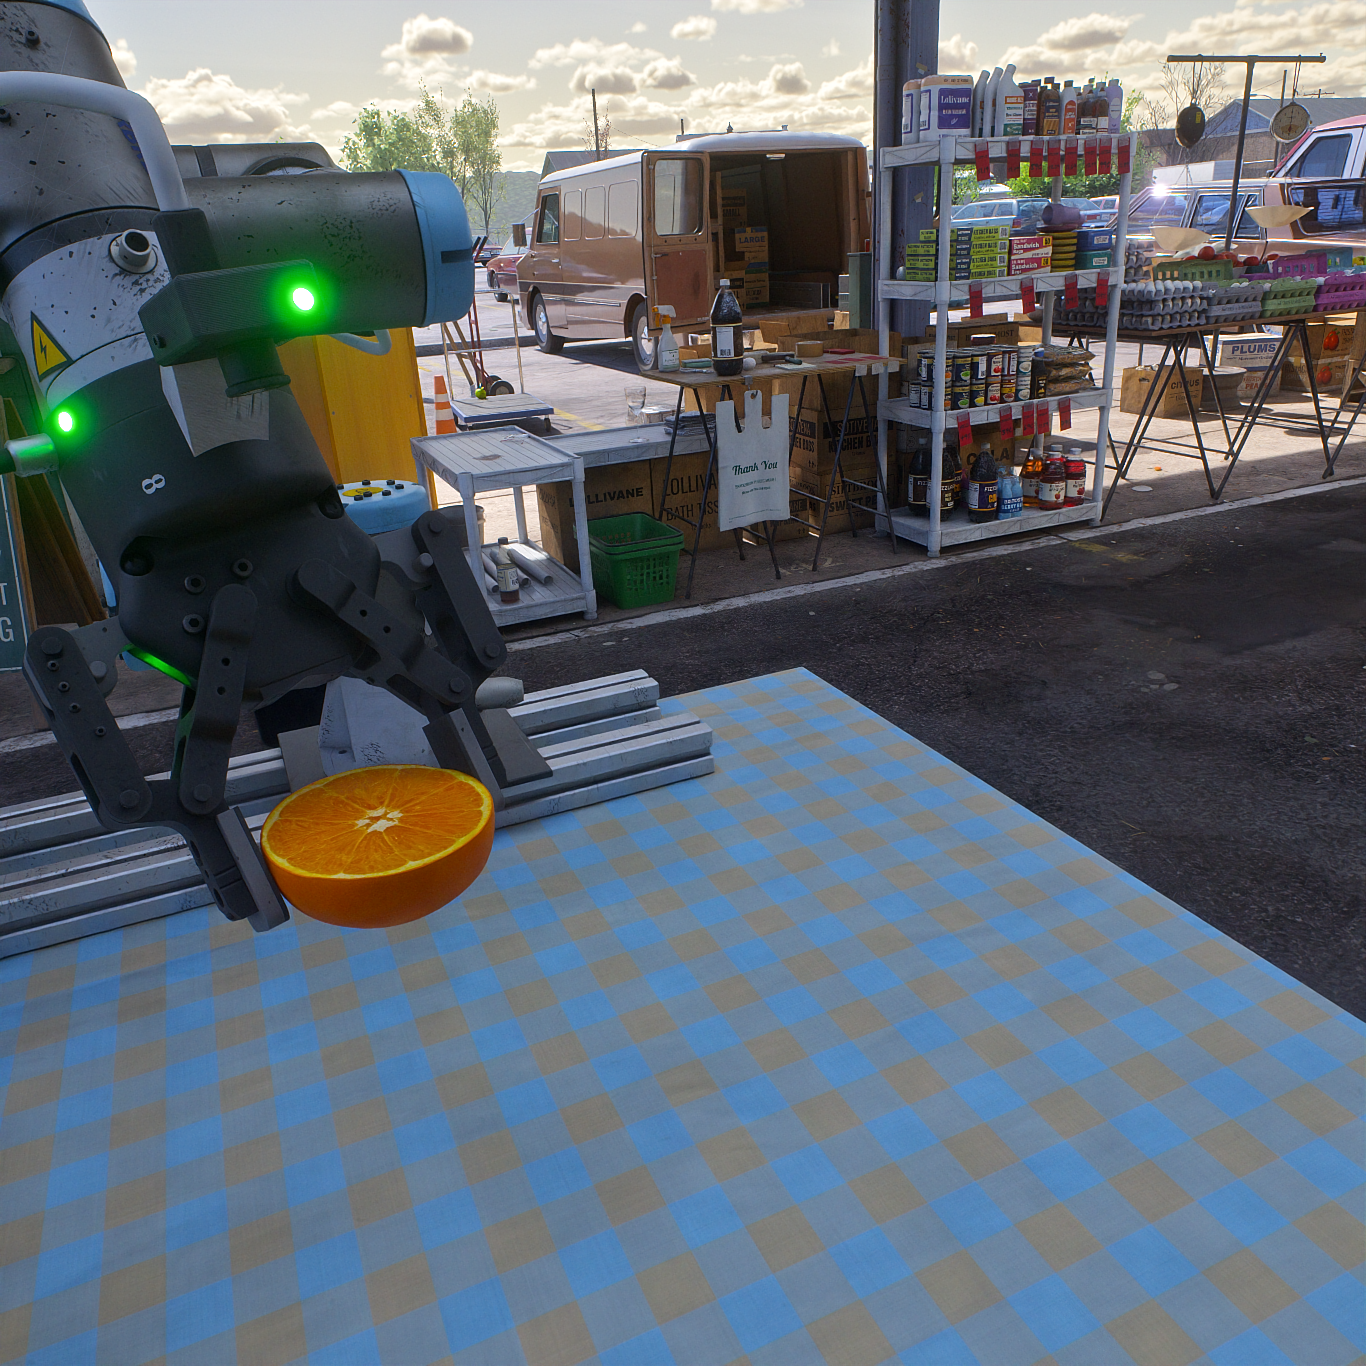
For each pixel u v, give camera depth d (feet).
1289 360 23.470
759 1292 1.475
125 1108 1.864
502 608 11.533
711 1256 1.531
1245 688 9.364
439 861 1.042
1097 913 2.226
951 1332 1.407
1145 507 15.168
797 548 14.204
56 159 1.031
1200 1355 1.361
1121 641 10.535
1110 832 7.328
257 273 0.885
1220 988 1.993
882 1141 1.706
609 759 2.743
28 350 1.062
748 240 31.035
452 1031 2.000
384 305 1.480
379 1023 2.032
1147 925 2.180
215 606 1.053
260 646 1.096
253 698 1.091
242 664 1.062
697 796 2.781
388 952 2.236
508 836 2.646
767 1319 1.438
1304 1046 1.846
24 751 9.555
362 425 14.441
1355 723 8.631
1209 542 13.431
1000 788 7.973
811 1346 1.400
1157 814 7.510
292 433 1.098
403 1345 1.433
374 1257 1.560
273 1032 2.025
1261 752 8.267
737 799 2.755
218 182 1.379
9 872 2.586
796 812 2.677
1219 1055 1.837
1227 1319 1.403
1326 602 11.227
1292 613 10.985
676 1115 1.780
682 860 2.501
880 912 2.271
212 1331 1.467
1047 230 12.797
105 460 1.019
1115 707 9.154
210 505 1.027
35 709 9.925
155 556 1.059
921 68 14.565
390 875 1.019
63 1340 1.466
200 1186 1.698
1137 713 9.022
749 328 28.691
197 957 2.257
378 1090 1.870
